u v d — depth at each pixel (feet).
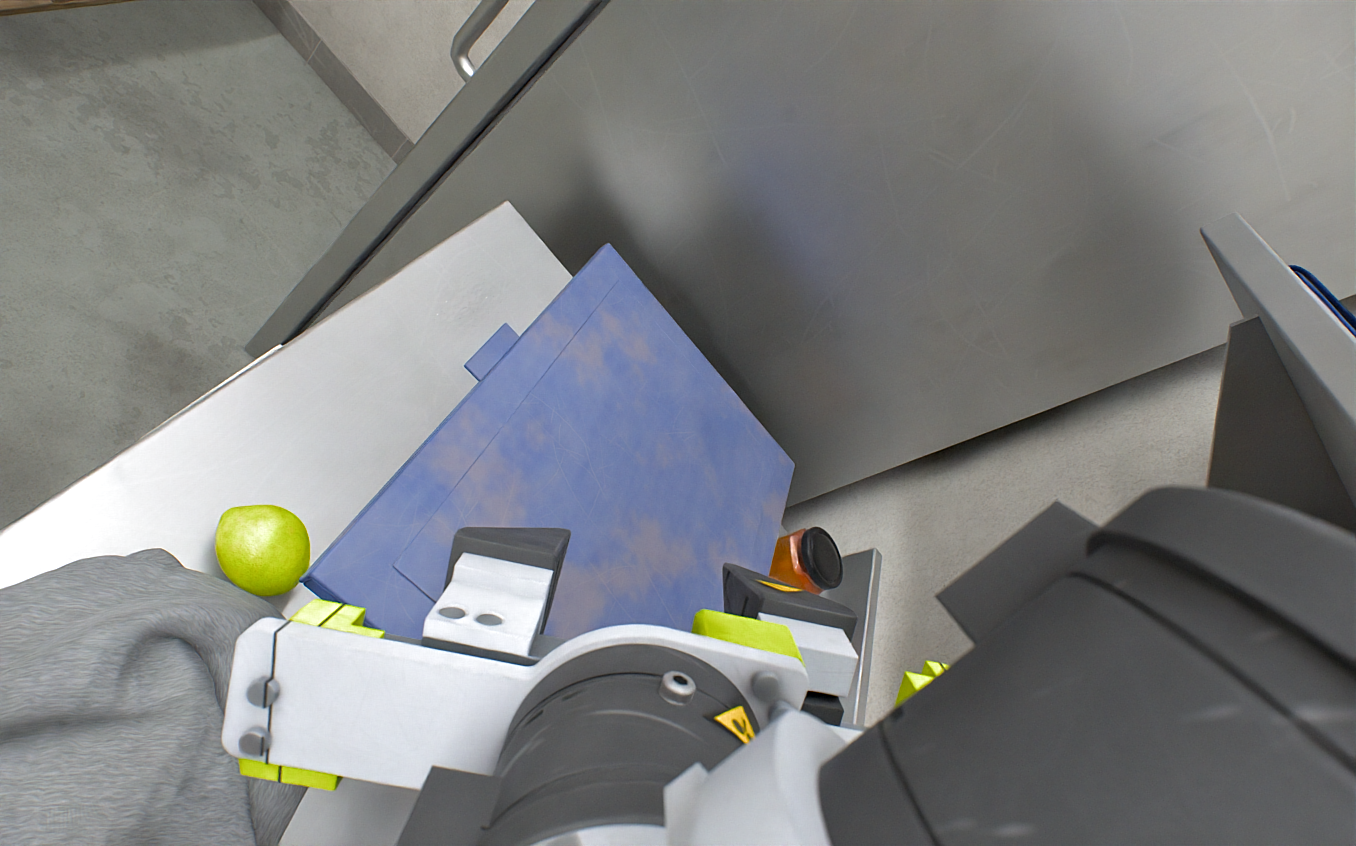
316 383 1.663
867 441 2.983
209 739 1.121
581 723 0.375
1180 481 2.213
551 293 2.436
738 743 0.389
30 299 3.796
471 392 1.537
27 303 3.779
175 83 4.942
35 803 0.968
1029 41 2.024
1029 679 0.188
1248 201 2.072
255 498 1.461
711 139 2.475
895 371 2.755
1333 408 1.121
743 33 2.252
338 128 5.871
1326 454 1.552
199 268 4.538
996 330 2.534
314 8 5.635
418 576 1.252
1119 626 0.181
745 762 0.217
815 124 2.337
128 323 4.101
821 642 0.550
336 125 5.868
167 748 1.067
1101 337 2.429
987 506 2.698
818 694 0.557
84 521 1.238
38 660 1.004
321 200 5.451
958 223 2.368
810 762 0.229
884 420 2.898
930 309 2.568
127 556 1.245
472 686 0.452
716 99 2.393
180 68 5.018
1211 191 2.088
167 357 4.182
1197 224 2.147
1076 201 2.217
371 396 1.757
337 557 1.166
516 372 1.640
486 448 1.480
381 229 3.186
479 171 2.846
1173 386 2.549
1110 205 2.193
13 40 4.267
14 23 4.312
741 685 0.459
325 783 0.476
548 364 1.731
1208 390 2.426
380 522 1.246
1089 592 0.200
